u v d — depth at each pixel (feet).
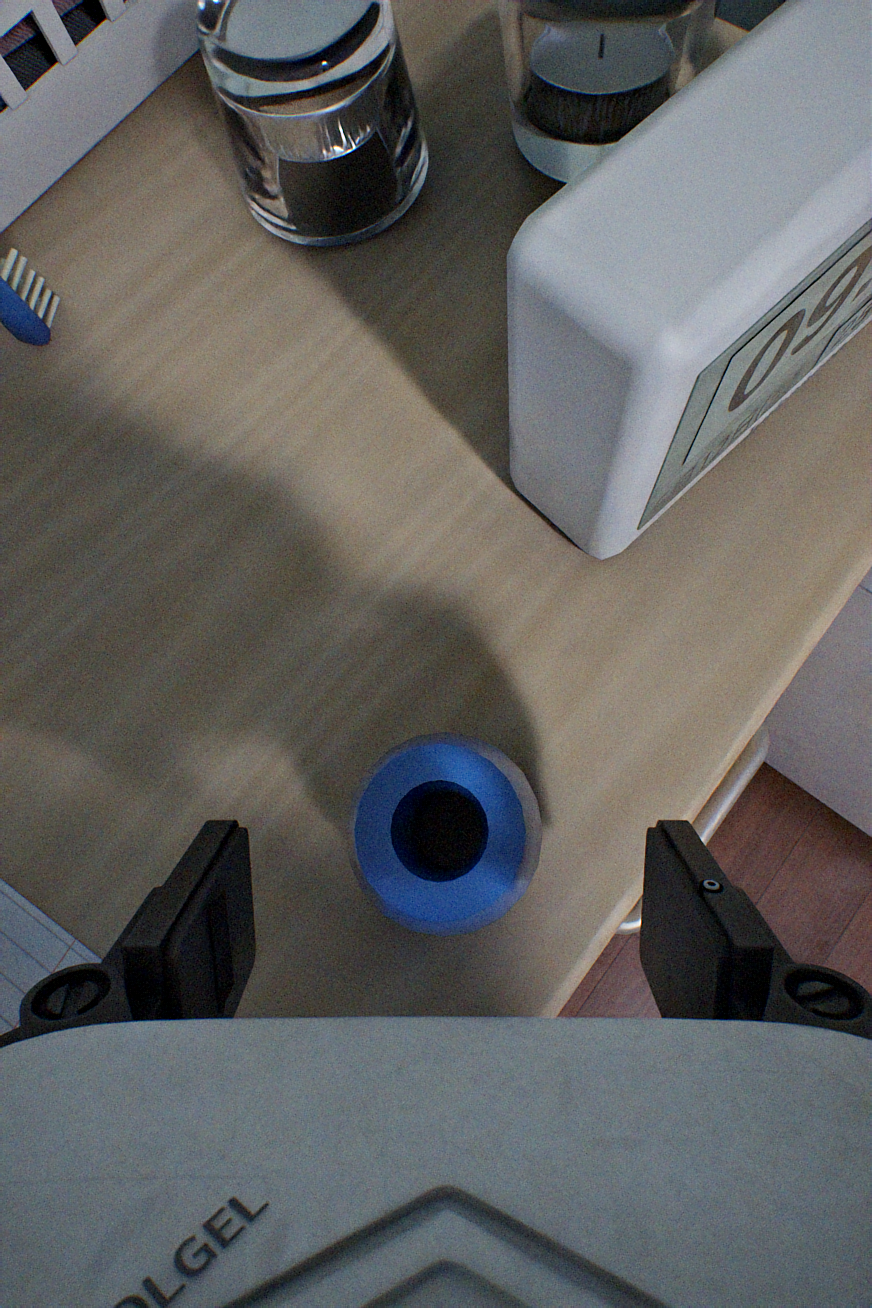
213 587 0.672
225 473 0.703
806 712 2.498
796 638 0.611
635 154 0.391
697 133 0.391
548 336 0.421
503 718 0.615
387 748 0.617
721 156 0.386
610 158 0.396
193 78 0.850
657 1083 0.208
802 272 0.395
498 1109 0.199
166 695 0.647
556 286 0.387
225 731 0.634
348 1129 0.193
